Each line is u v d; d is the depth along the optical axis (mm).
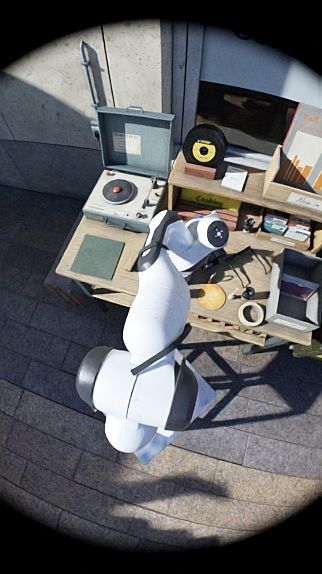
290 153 820
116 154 1187
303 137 759
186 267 633
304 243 1056
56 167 1871
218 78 1155
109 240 1135
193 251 609
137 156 1165
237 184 933
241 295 1008
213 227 580
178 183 953
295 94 1087
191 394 357
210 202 1149
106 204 1124
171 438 928
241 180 941
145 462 895
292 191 834
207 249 602
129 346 379
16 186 2292
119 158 1202
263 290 1022
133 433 395
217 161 906
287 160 845
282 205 900
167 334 363
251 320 974
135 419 362
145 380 361
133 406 351
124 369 370
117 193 1127
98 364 375
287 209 893
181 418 345
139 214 1073
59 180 2021
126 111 965
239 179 943
